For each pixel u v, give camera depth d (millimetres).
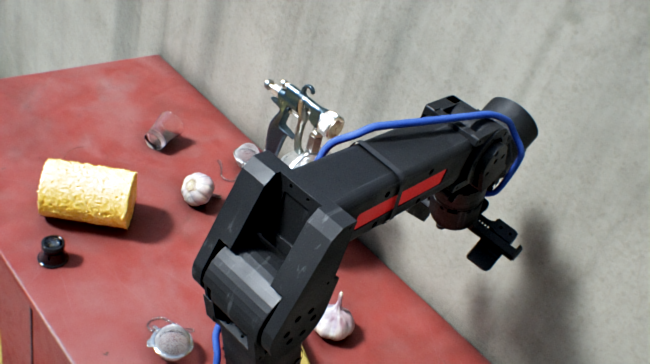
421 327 981
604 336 822
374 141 516
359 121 1029
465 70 864
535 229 852
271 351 445
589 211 791
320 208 421
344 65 1020
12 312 985
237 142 1227
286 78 1128
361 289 1011
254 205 442
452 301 990
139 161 1112
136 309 875
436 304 1016
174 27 1337
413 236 1012
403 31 920
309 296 437
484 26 826
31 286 861
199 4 1253
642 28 692
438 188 561
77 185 921
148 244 971
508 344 935
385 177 480
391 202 499
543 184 826
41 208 924
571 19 744
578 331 847
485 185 621
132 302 882
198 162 1151
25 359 1005
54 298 856
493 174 619
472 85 862
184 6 1291
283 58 1119
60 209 925
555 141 798
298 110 924
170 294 909
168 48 1375
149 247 967
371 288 1018
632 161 737
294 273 426
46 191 913
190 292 921
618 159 748
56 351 875
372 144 512
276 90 942
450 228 740
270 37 1129
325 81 1060
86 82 1253
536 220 847
